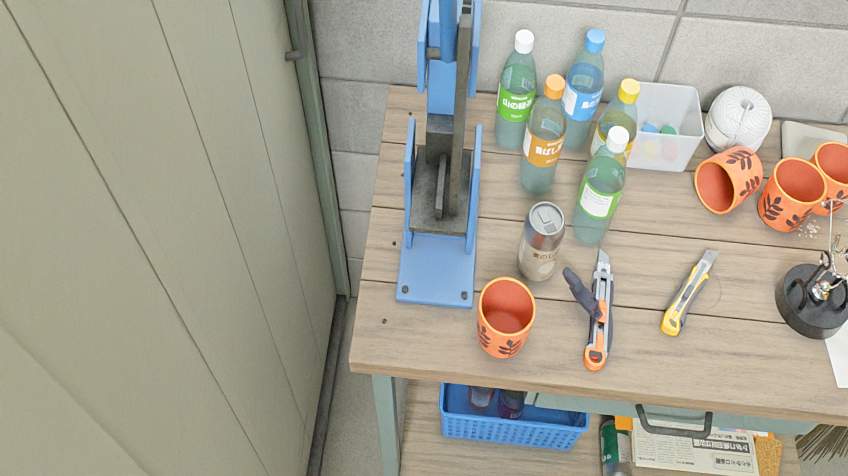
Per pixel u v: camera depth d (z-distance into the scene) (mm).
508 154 1235
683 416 1102
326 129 1462
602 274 1087
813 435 1704
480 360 1028
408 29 1234
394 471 1485
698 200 1183
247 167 1032
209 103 860
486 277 1101
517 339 967
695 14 1154
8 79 479
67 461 546
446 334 1049
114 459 624
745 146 1184
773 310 1076
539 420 1587
